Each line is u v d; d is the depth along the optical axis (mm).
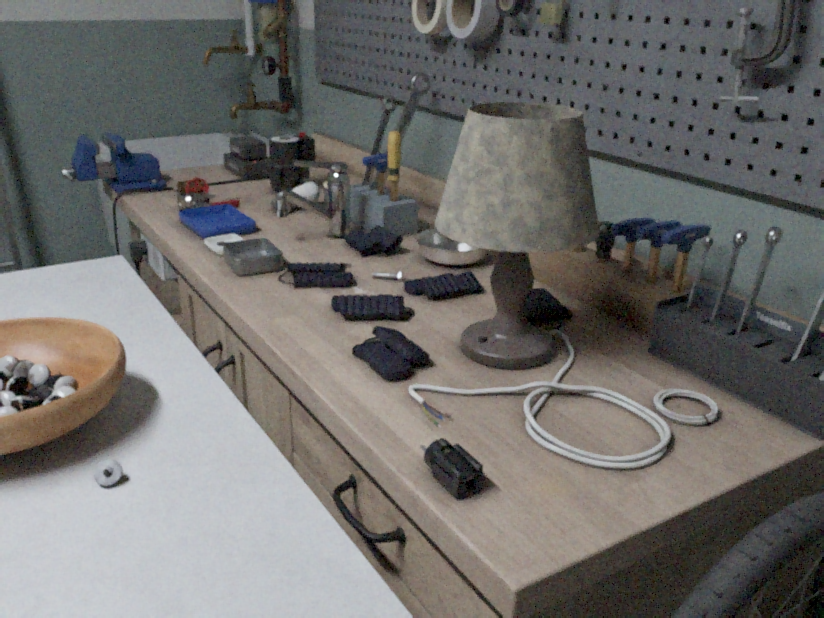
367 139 2120
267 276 1420
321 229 1692
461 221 1007
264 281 1396
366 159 1638
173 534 821
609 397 1014
